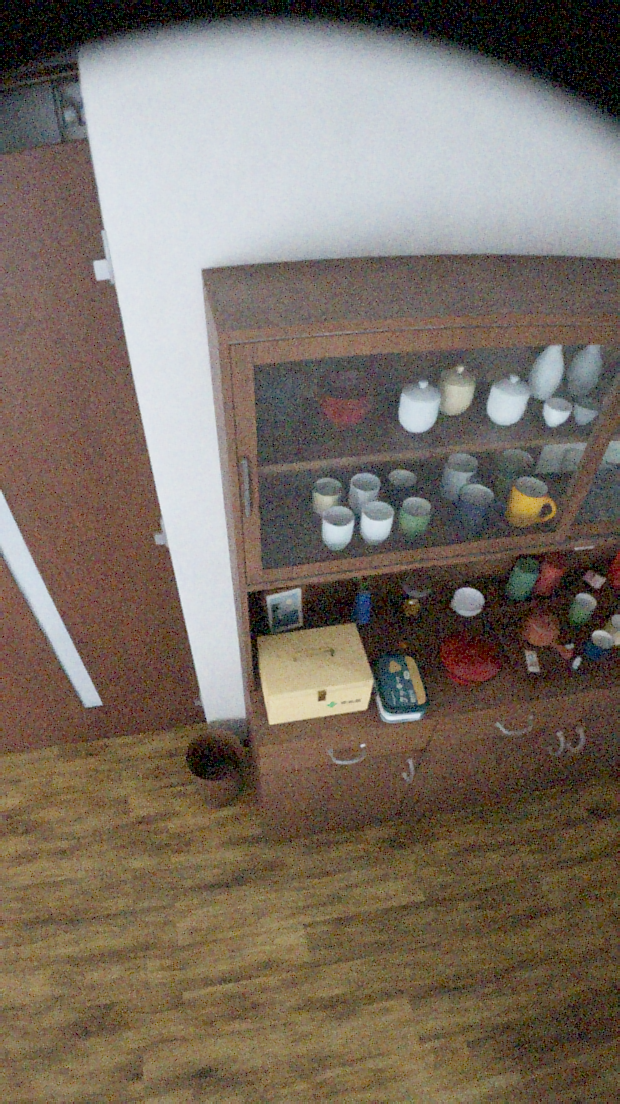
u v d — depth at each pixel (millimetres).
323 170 849
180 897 2069
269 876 2108
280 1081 1723
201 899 2064
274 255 952
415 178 874
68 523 1517
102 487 1446
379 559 1235
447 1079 1708
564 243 988
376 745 1595
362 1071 1733
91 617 1828
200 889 2085
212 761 2337
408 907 2032
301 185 864
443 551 1249
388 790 1894
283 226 914
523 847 2145
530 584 1682
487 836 2175
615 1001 1812
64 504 1466
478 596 1705
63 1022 1826
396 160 848
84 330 1126
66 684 2089
